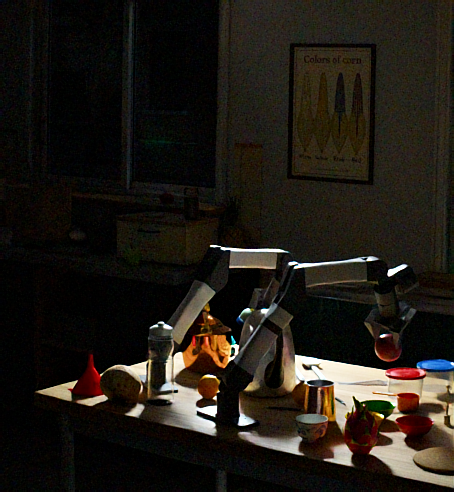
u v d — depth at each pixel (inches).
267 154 226.22
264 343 128.63
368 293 214.99
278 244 225.68
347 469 114.26
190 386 142.18
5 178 264.23
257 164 227.14
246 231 229.13
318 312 221.02
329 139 218.71
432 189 208.02
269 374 136.49
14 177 262.64
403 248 211.50
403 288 132.59
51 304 230.86
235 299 222.02
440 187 206.62
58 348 232.91
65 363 234.71
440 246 207.04
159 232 216.51
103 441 222.60
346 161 216.97
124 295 214.23
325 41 218.44
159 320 210.06
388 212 212.84
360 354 216.55
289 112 222.51
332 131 218.30
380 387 143.92
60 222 237.72
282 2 223.11
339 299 218.26
